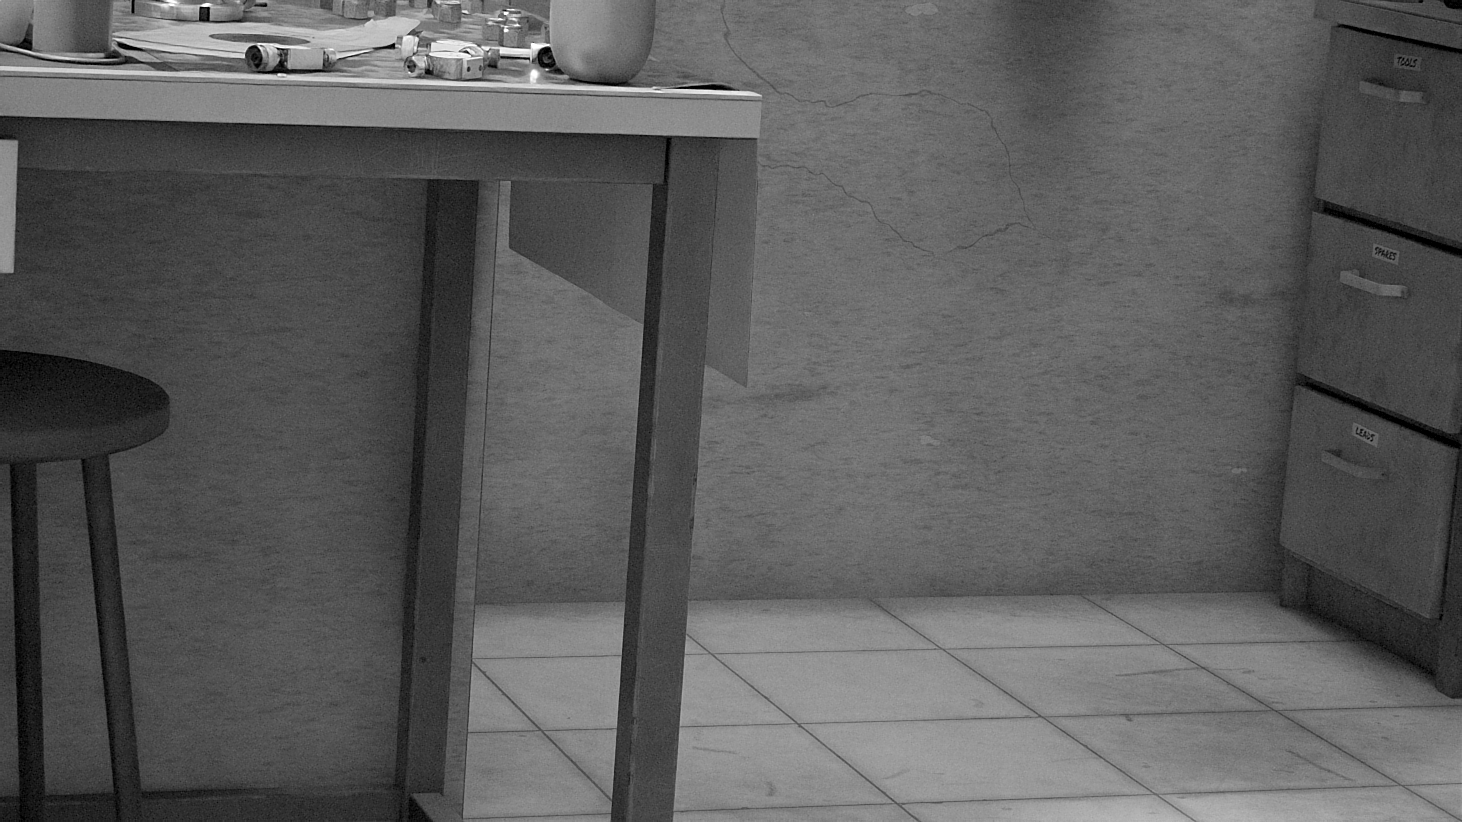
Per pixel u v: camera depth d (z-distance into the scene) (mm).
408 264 3485
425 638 3497
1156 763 4355
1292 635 5027
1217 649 4920
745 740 4328
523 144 2748
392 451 3517
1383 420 4901
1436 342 4761
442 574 3490
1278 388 5213
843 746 4332
